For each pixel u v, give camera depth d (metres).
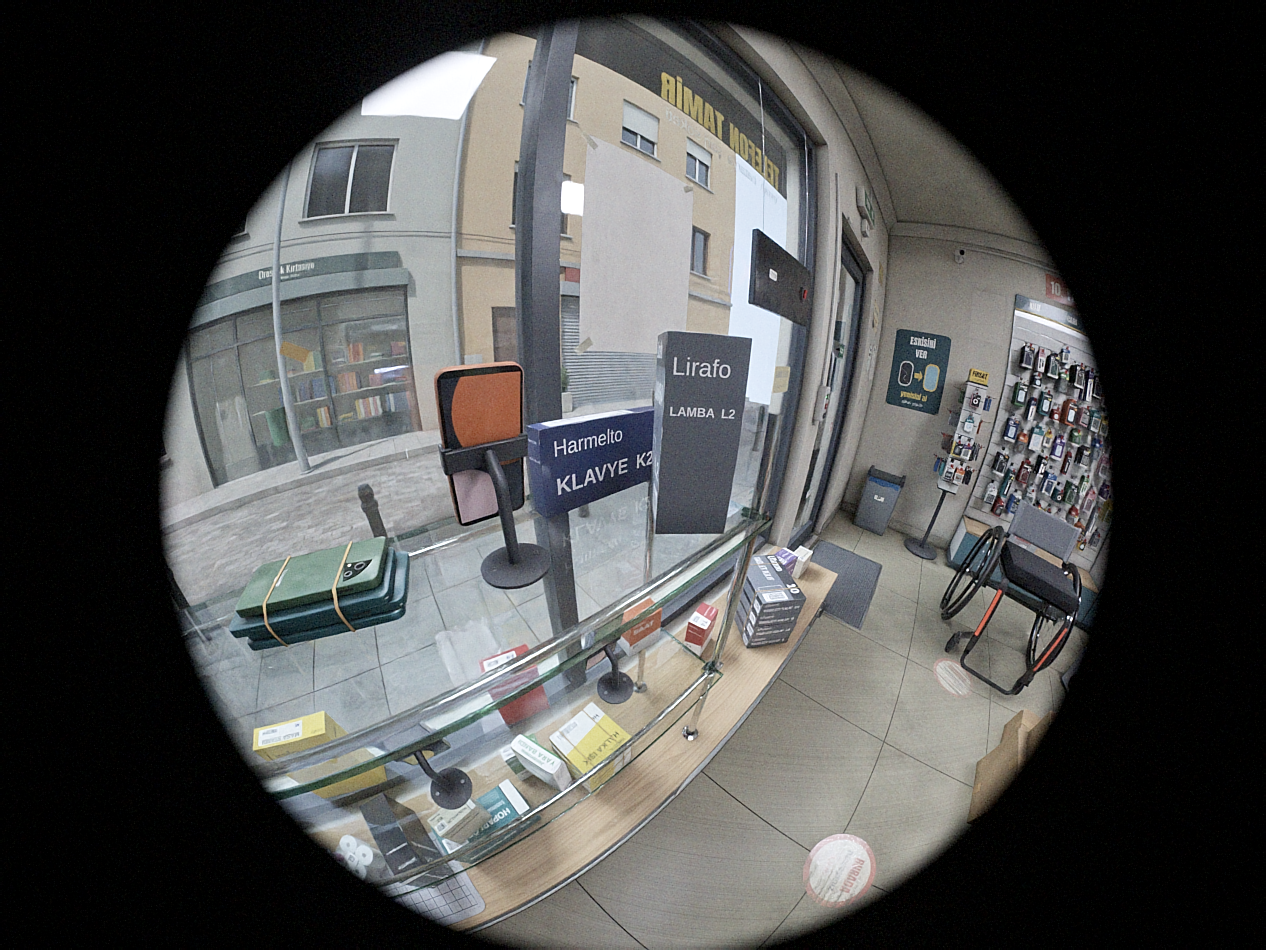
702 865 0.600
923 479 2.249
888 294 2.024
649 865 0.609
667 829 0.726
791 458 1.377
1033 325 1.138
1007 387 1.480
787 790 0.813
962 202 0.978
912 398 2.160
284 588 0.159
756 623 0.910
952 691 1.015
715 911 0.444
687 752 0.652
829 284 1.038
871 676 1.224
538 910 0.432
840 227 0.990
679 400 0.280
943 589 1.731
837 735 0.984
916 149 0.760
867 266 1.537
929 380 2.002
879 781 0.751
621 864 0.611
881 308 2.027
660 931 0.391
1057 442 1.191
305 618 0.155
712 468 0.310
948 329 1.743
